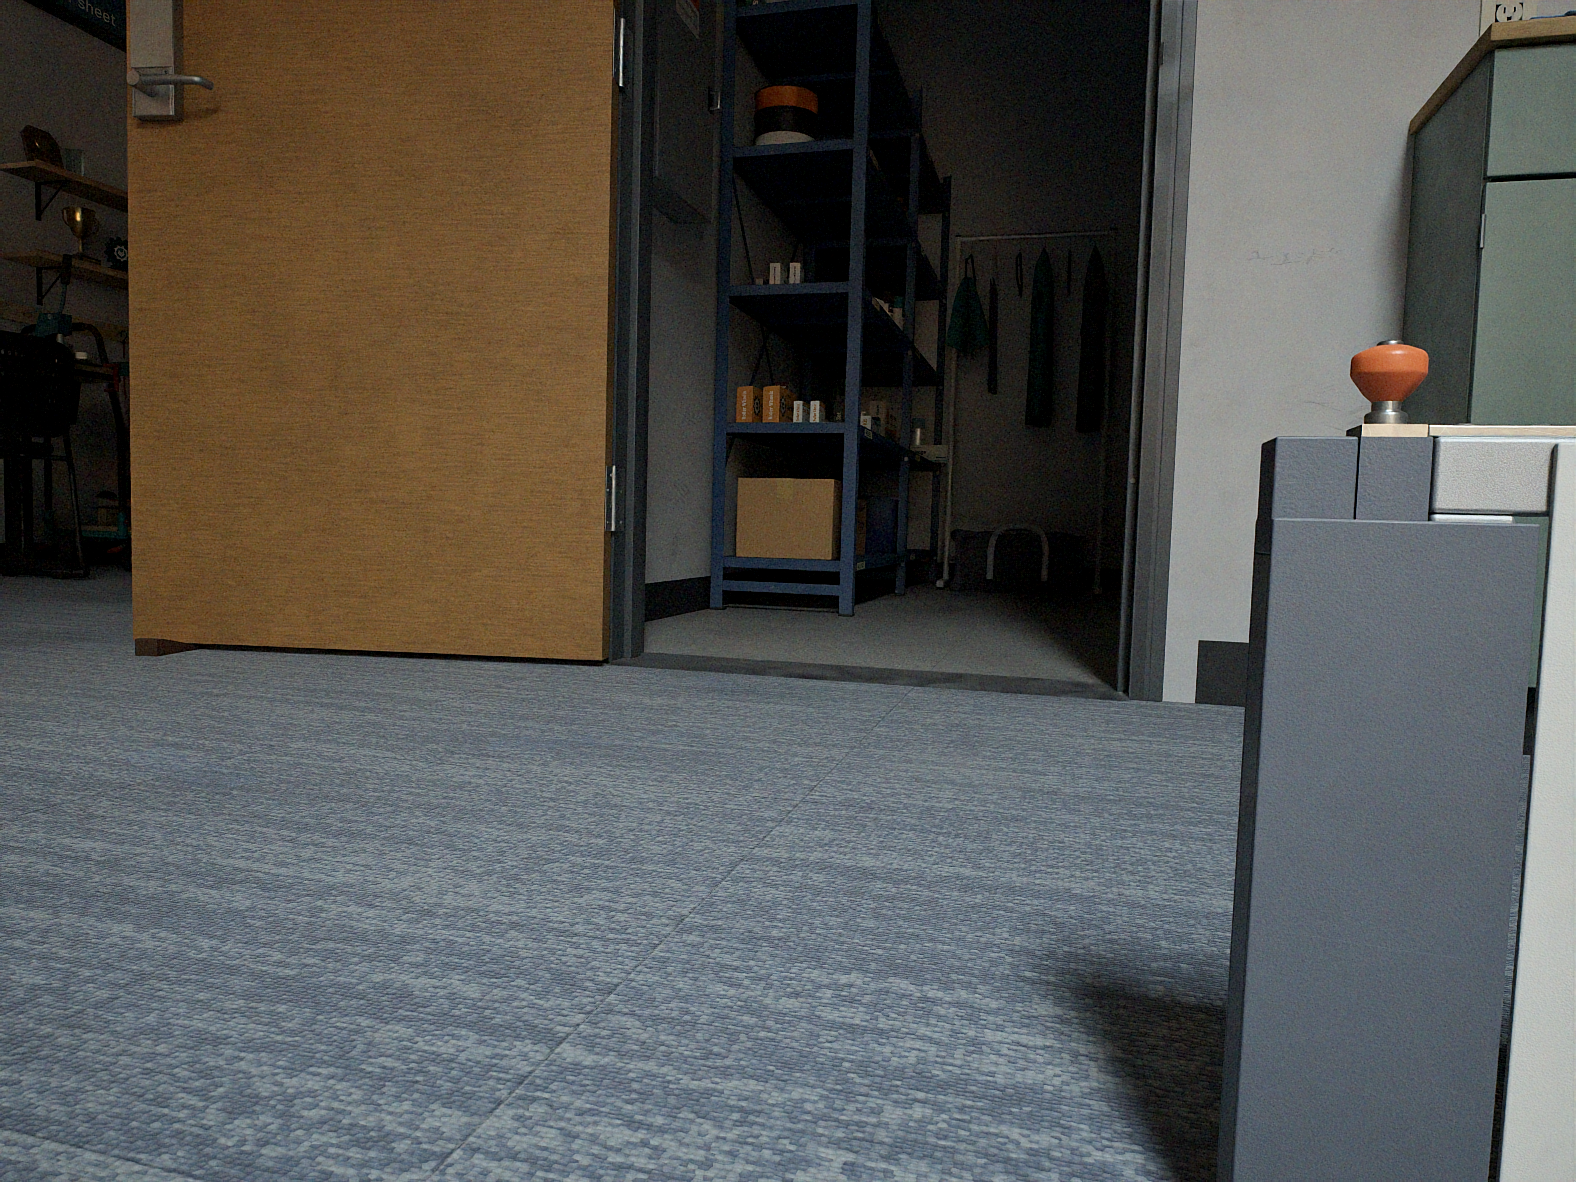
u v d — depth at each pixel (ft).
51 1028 1.648
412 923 2.120
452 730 4.024
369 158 5.758
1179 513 5.150
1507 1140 1.072
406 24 5.691
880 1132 1.435
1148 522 5.155
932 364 15.495
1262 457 1.177
